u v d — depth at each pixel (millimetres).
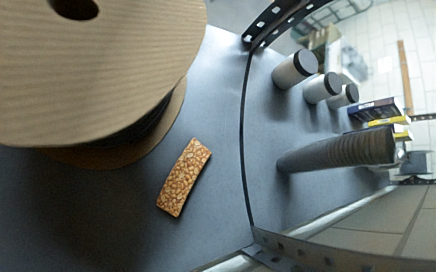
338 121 533
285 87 296
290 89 325
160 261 77
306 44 1741
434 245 255
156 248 75
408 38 1416
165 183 96
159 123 76
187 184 131
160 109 64
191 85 111
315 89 349
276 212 310
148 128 57
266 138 282
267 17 145
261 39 177
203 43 95
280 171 322
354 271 163
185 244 125
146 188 69
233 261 201
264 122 272
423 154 1263
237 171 226
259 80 240
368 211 512
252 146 253
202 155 153
